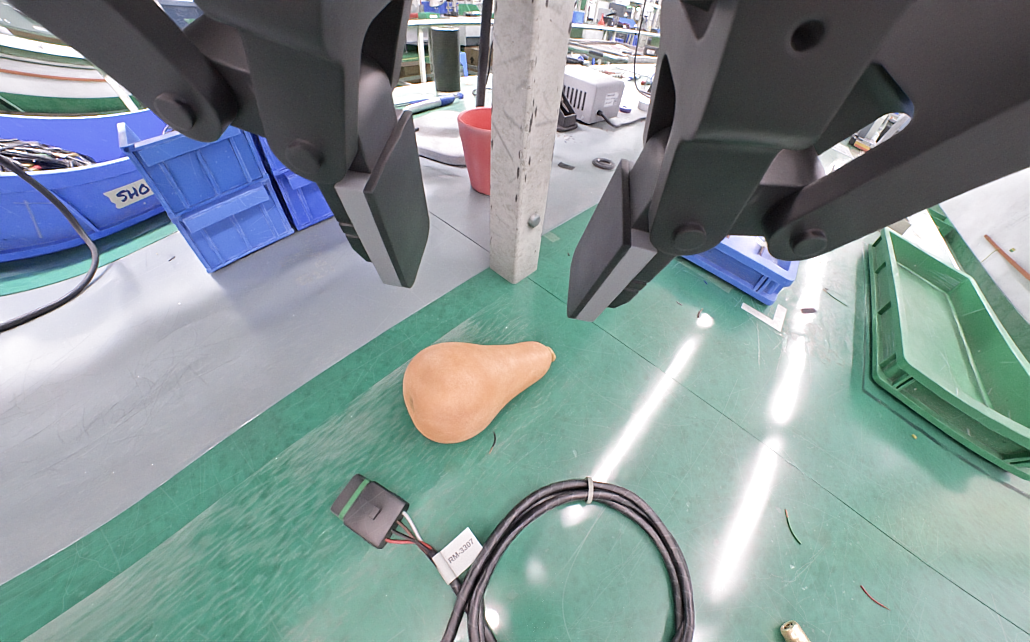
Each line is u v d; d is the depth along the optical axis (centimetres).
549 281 34.3
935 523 20.3
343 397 23.4
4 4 119.1
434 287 32.1
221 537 16.1
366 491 18.3
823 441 24.9
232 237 30.1
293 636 13.8
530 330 29.7
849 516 20.7
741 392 27.5
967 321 37.1
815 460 23.7
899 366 26.4
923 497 21.7
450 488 20.3
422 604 16.0
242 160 27.1
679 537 19.5
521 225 28.2
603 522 19.9
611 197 6.5
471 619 14.7
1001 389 28.1
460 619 15.2
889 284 36.2
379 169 5.1
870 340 34.3
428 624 15.4
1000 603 17.2
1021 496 22.4
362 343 26.9
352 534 17.8
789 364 30.3
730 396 27.1
